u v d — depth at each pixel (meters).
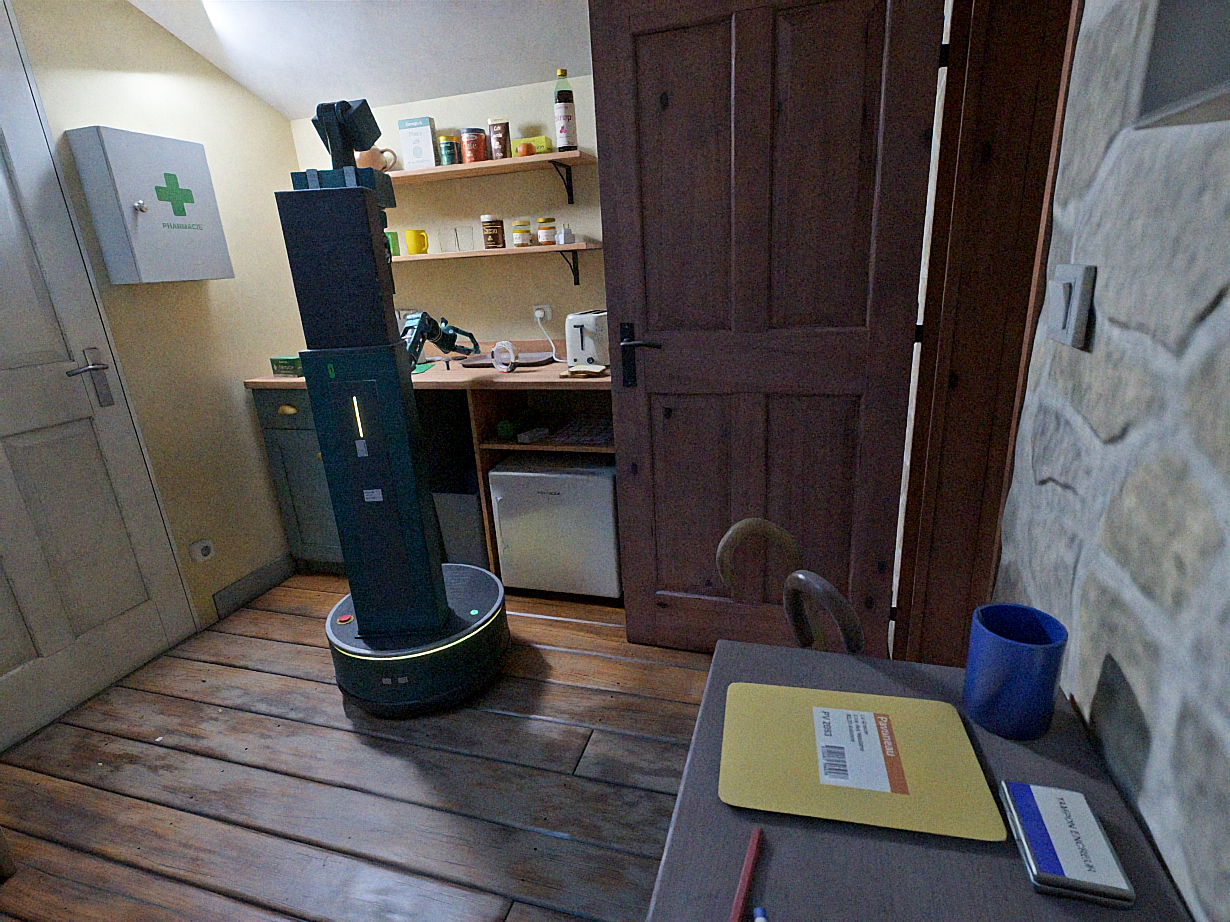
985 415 1.587
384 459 1.606
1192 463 0.455
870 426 1.625
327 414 1.569
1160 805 0.479
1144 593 0.511
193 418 2.256
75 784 1.628
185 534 2.244
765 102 1.473
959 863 0.463
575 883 1.290
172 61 2.134
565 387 2.047
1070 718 0.595
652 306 1.720
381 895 1.289
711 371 1.715
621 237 1.679
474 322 2.661
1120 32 0.577
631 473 1.890
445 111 2.415
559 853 1.359
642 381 1.788
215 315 2.324
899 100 1.388
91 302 1.924
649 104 1.560
